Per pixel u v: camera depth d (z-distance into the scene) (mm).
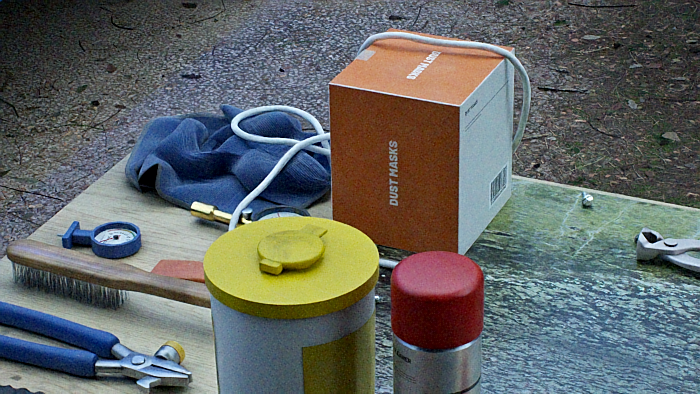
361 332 1316
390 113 1625
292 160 1782
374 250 1334
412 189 1651
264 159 1791
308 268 1310
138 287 1580
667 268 1648
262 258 1310
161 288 1568
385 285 1632
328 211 1762
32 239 1725
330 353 1301
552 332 1556
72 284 1618
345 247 1338
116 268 1597
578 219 1733
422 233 1668
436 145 1619
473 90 1618
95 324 1587
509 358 1521
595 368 1505
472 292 1245
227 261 1324
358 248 1337
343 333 1300
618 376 1494
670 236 1700
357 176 1672
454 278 1254
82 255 1620
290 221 1376
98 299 1609
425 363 1264
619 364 1510
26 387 1502
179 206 1778
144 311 1605
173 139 1810
